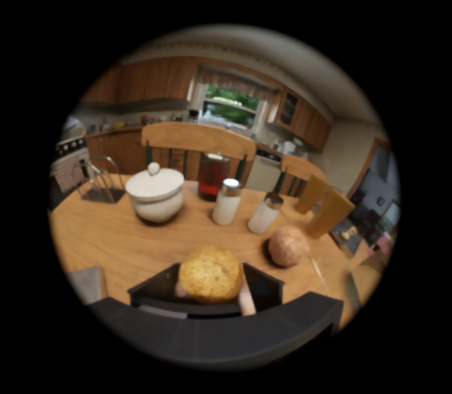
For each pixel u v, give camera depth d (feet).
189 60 1.885
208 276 0.251
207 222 0.577
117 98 2.034
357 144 2.503
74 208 0.262
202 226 0.544
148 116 3.949
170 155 0.945
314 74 1.483
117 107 2.680
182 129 0.822
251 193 0.997
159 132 0.794
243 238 0.537
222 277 0.259
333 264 0.418
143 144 0.817
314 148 5.415
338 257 0.469
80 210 0.287
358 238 0.736
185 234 0.475
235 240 0.516
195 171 4.723
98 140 1.824
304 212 0.878
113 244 0.288
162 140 0.841
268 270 0.396
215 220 0.575
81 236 0.204
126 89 1.957
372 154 1.681
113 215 0.399
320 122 3.918
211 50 1.611
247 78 3.246
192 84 3.008
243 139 0.937
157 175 0.401
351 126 2.518
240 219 0.659
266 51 1.381
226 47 1.519
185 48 1.332
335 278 0.322
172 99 3.222
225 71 2.962
